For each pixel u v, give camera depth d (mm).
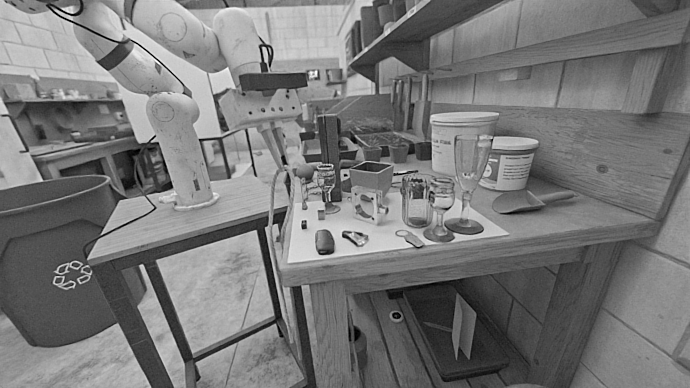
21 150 1802
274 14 5644
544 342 748
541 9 743
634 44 471
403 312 1150
